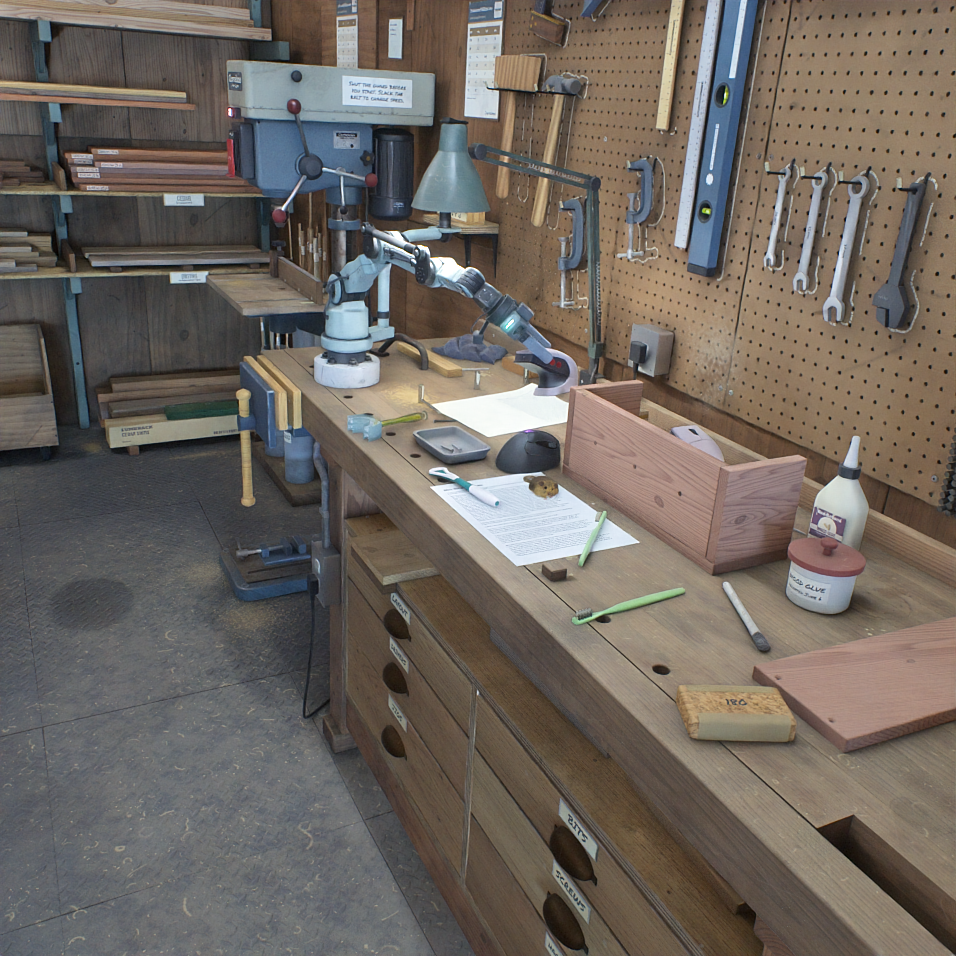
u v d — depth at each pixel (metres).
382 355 2.265
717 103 1.603
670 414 1.823
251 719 2.346
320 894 1.856
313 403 1.922
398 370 2.170
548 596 1.224
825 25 1.428
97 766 2.164
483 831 1.552
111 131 3.874
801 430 1.568
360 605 1.989
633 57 1.840
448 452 1.688
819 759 0.948
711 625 1.178
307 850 1.959
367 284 1.939
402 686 1.789
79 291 3.610
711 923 1.075
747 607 1.226
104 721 2.313
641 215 1.825
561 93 2.006
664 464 1.367
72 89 3.472
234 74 2.458
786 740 0.966
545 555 1.331
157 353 4.277
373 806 2.085
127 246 4.058
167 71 3.887
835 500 1.370
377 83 2.522
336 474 2.008
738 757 0.943
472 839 1.593
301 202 3.954
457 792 1.634
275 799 2.091
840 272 1.436
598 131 1.972
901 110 1.330
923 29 1.287
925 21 1.283
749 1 1.518
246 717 2.352
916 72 1.303
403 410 1.902
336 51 3.328
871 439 1.444
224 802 2.075
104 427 4.211
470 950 1.755
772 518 1.316
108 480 3.669
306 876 1.895
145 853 1.932
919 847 0.844
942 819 0.879
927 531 1.404
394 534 1.916
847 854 0.892
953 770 0.945
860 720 0.983
